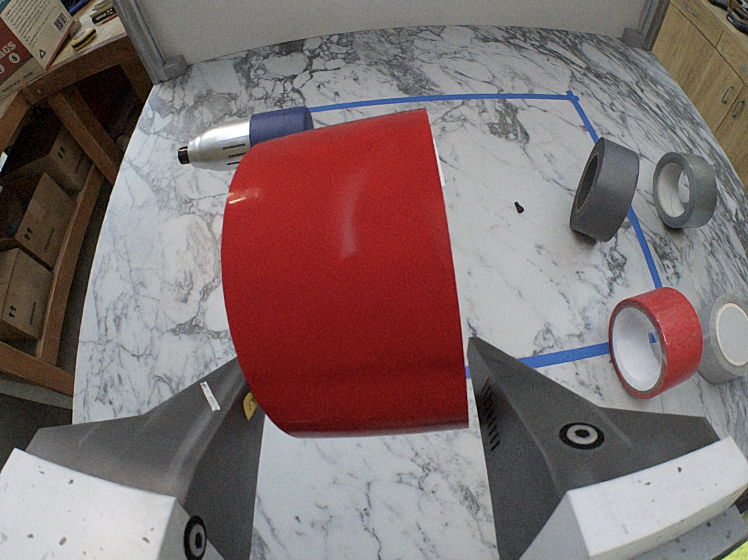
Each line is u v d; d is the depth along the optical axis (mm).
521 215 503
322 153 82
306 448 395
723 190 507
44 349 1063
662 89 625
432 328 70
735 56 995
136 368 443
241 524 66
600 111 590
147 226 540
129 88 1661
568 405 67
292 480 380
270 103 635
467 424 86
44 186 1120
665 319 313
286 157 85
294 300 73
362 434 92
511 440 68
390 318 71
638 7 621
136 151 620
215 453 60
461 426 88
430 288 69
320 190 77
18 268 982
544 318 440
